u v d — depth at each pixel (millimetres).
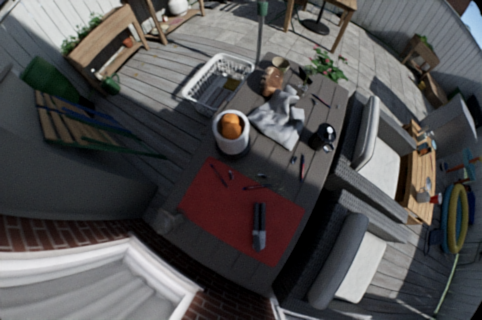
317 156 666
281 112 697
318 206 833
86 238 484
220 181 649
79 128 599
